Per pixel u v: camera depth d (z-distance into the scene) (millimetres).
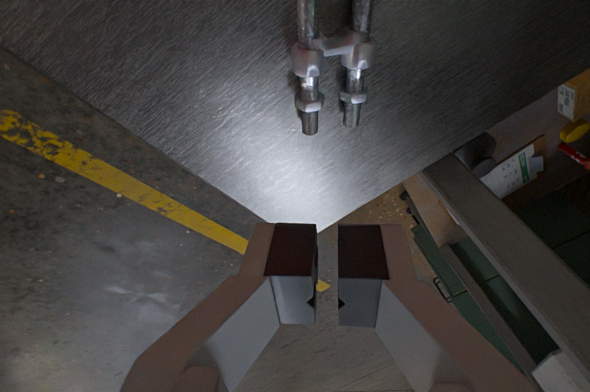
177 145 163
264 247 63
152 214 1022
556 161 931
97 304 1306
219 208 1092
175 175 933
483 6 154
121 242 1076
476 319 1062
